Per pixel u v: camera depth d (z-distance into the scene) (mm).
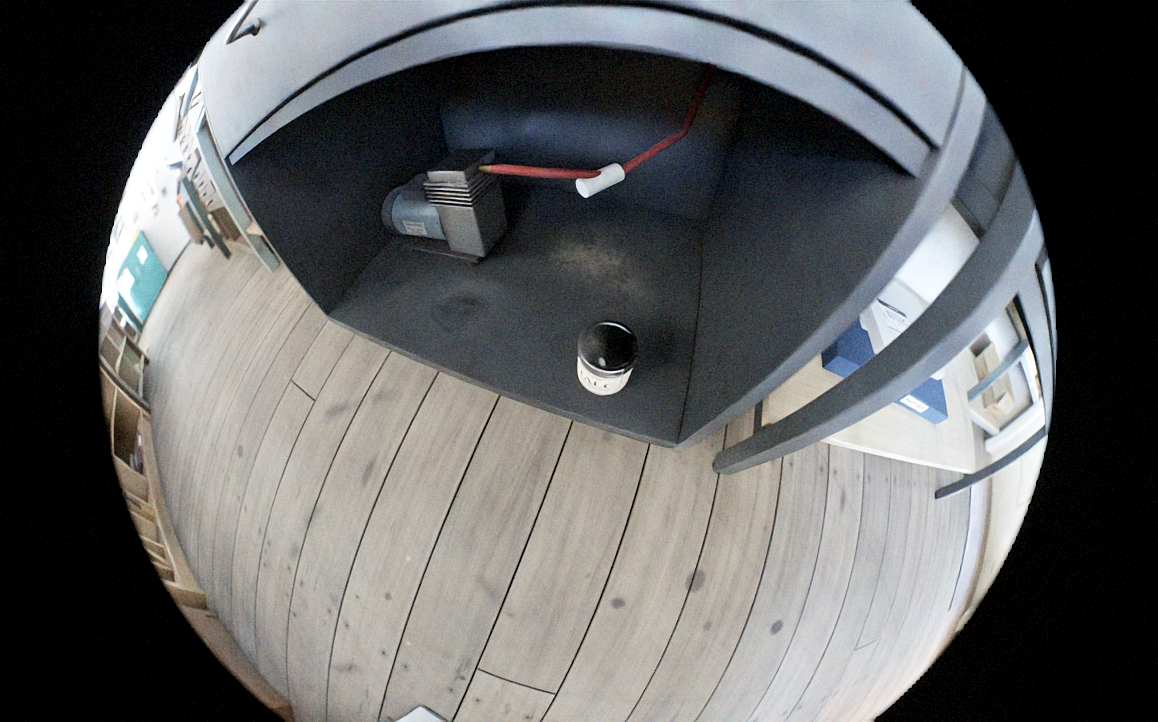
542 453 481
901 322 341
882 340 317
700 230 679
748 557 374
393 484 432
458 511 420
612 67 432
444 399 525
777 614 298
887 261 91
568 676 266
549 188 758
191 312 656
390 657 239
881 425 314
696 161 562
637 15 62
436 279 570
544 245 624
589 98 510
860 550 330
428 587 341
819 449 470
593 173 465
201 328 597
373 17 55
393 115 469
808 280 171
